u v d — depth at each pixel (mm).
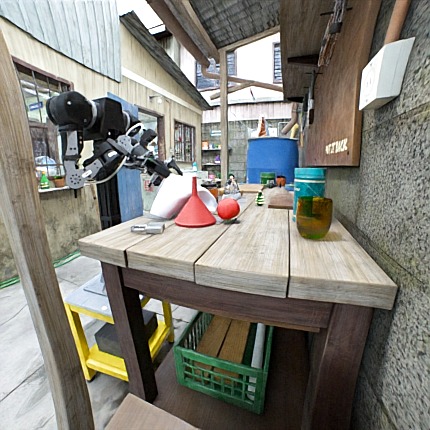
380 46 329
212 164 5690
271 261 334
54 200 2038
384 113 302
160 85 3709
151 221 593
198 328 794
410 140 237
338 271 287
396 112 269
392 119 279
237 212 550
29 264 410
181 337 645
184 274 351
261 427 528
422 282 204
